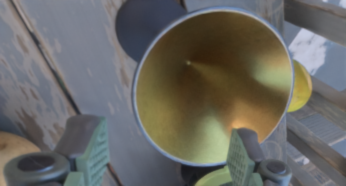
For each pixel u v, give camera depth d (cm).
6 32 23.1
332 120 45.1
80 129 11.2
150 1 27.4
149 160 36.9
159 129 19.1
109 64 28.6
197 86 23.9
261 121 24.4
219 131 23.5
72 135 10.8
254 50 21.5
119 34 27.4
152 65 17.0
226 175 34.4
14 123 26.5
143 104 17.3
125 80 30.2
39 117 27.4
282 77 22.7
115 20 27.0
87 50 26.9
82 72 27.6
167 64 19.5
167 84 20.5
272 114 24.2
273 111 24.2
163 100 19.9
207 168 35.6
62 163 9.5
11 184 8.6
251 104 24.3
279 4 36.3
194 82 23.9
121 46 28.2
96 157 11.1
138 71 15.5
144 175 37.6
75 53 26.5
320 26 39.1
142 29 27.9
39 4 23.4
